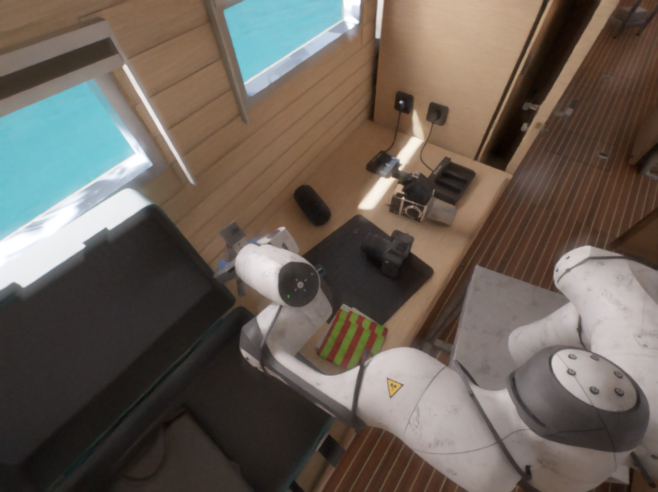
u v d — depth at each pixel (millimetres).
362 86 1283
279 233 574
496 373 747
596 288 477
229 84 708
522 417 310
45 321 537
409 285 911
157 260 660
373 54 1257
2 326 492
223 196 847
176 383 715
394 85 1266
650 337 381
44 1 404
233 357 801
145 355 714
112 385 677
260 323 485
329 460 597
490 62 992
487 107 1093
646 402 276
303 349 814
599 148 2495
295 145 1043
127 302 643
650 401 322
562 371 298
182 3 548
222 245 933
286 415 716
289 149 1023
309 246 1018
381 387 366
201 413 726
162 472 639
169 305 728
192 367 737
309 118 1047
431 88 1175
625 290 448
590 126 2677
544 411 290
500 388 727
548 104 961
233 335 824
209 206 818
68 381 609
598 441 269
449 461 312
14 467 579
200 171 748
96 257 562
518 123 1772
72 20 438
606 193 2194
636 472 1201
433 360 384
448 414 323
